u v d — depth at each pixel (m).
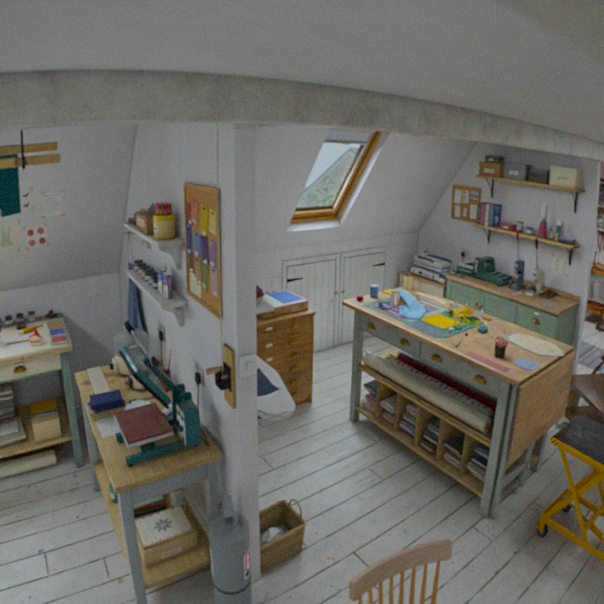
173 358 2.918
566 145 3.351
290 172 4.244
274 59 1.378
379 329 3.785
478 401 3.348
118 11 0.803
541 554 2.638
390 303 4.018
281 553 2.676
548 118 2.483
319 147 4.176
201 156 2.166
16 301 3.616
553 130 3.178
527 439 2.888
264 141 3.813
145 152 2.984
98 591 2.403
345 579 2.591
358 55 1.275
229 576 2.053
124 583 2.482
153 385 2.127
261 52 1.269
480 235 5.440
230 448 2.272
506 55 1.073
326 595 2.485
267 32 1.033
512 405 2.789
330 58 1.341
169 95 1.575
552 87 1.425
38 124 1.346
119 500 2.062
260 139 3.776
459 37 0.964
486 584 2.486
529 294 4.572
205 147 2.115
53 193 3.148
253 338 2.095
